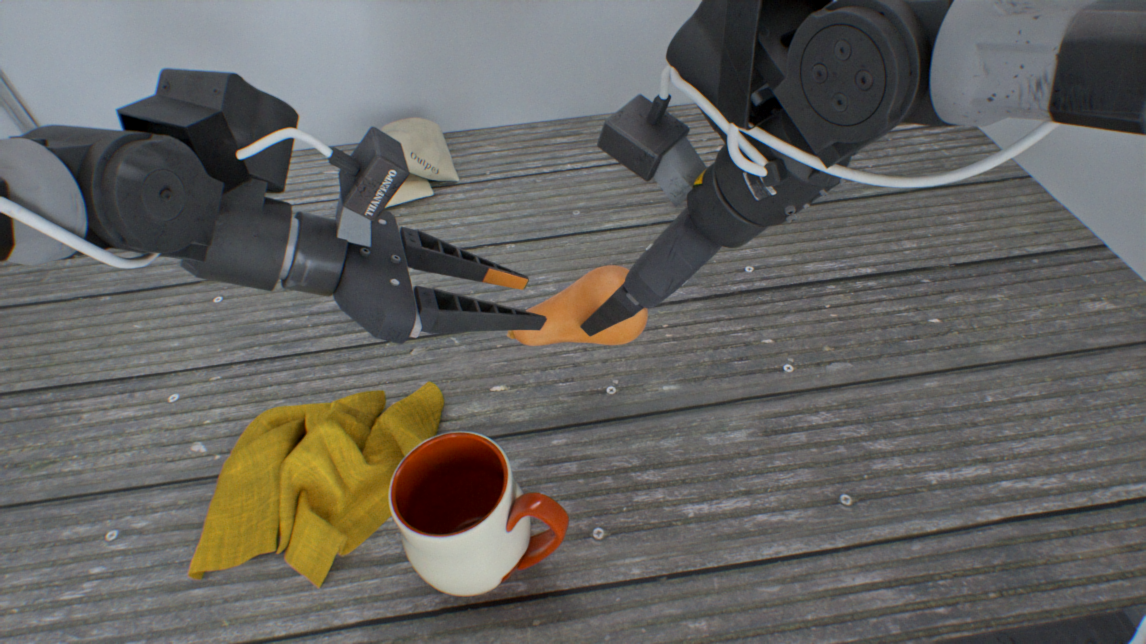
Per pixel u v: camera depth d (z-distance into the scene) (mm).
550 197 894
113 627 517
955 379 641
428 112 1004
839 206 844
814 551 529
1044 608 489
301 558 539
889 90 261
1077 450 580
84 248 290
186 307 777
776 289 744
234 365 708
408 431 583
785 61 317
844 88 277
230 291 793
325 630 507
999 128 914
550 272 785
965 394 628
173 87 370
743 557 529
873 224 815
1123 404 611
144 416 665
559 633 496
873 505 554
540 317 501
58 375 712
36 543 572
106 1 839
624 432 620
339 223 415
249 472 593
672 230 402
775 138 331
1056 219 802
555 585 521
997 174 874
